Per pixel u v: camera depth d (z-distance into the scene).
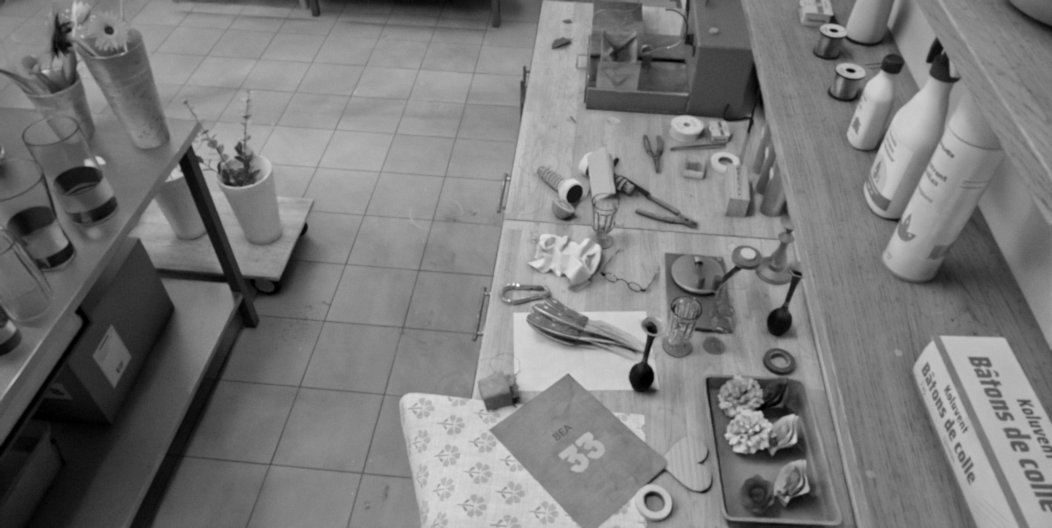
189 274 2.943
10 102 3.764
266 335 2.729
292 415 2.490
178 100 3.799
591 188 1.906
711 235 1.823
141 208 1.913
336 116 3.720
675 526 1.296
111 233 1.826
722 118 2.178
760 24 1.336
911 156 0.894
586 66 2.241
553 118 2.166
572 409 1.459
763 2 1.397
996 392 0.703
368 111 3.755
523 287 1.680
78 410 2.172
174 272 2.946
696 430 1.433
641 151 2.059
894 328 0.838
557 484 1.345
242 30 4.320
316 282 2.920
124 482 2.094
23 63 1.795
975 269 0.906
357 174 3.398
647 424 1.441
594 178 1.897
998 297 0.874
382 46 4.211
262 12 4.474
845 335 0.830
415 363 2.649
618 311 1.644
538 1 4.627
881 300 0.868
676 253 1.760
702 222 1.856
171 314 2.532
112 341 2.197
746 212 1.885
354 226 3.151
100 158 2.031
